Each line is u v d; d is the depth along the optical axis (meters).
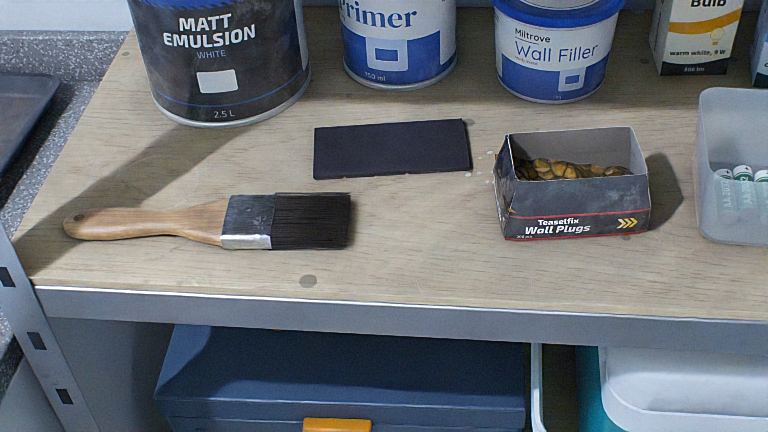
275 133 0.791
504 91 0.817
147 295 0.678
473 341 0.961
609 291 0.639
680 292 0.635
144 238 0.705
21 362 0.792
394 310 0.658
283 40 0.776
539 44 0.755
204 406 0.936
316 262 0.676
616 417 0.793
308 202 0.705
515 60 0.782
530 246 0.675
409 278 0.659
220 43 0.743
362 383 0.930
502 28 0.776
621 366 0.758
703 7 0.769
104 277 0.677
